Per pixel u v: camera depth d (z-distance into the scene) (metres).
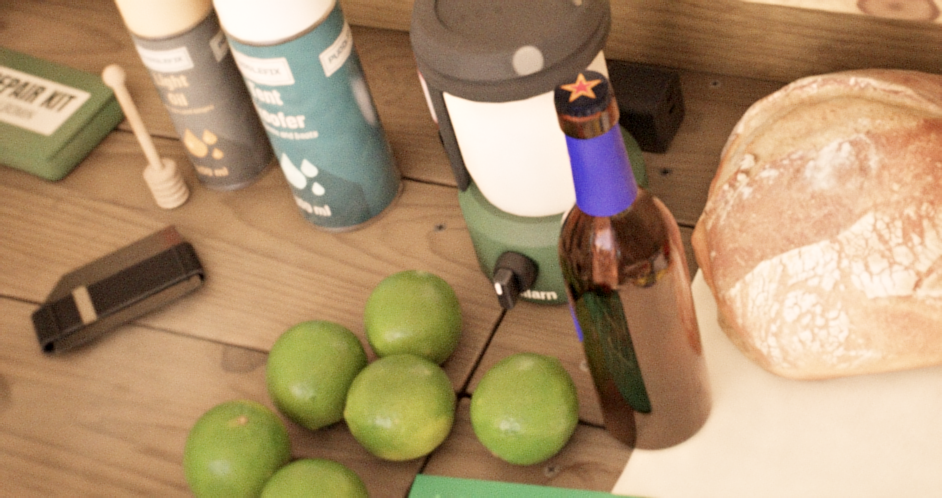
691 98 1.068
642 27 1.076
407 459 0.902
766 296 0.859
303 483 0.834
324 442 0.921
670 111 1.031
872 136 0.871
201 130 1.045
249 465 0.861
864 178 0.857
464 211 0.953
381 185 1.028
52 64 1.166
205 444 0.863
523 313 0.962
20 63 1.173
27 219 1.095
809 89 0.923
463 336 0.958
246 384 0.960
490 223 0.936
